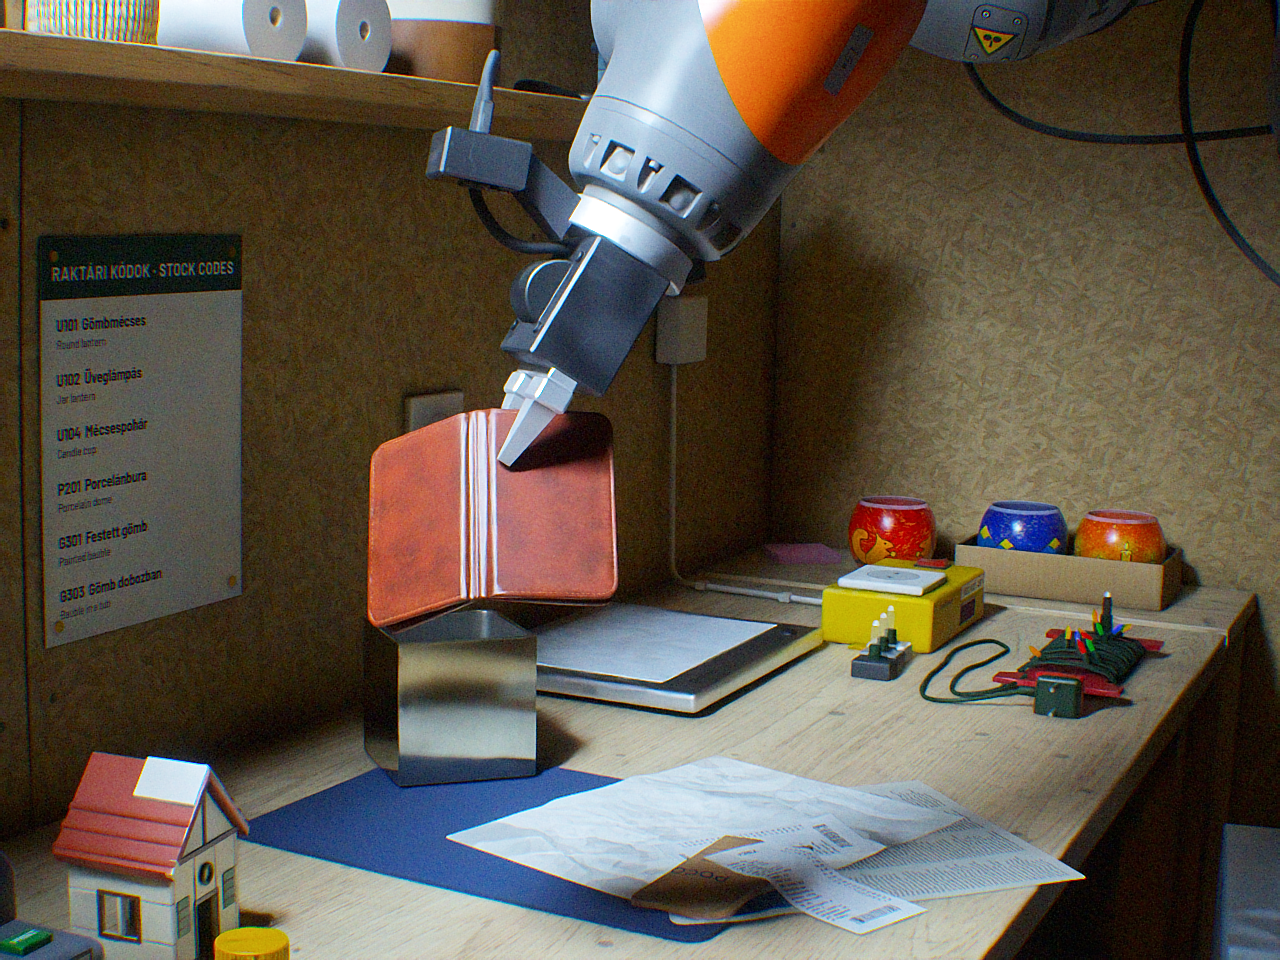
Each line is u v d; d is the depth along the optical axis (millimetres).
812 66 897
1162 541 2025
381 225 1507
